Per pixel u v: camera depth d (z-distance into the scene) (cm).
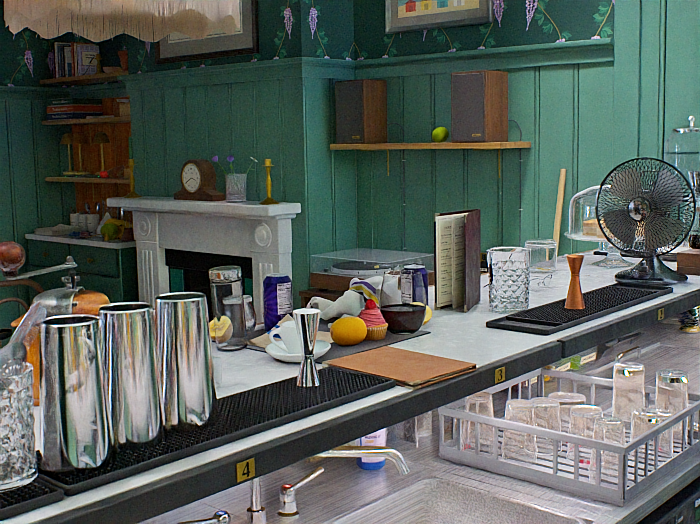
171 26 313.5
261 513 153.2
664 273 243.6
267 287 187.3
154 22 314.6
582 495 165.4
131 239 513.3
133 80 485.1
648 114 340.1
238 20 277.9
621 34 341.9
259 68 420.9
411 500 173.3
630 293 224.3
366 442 180.2
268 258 423.1
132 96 491.1
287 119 415.7
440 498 175.7
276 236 416.5
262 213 404.2
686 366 253.9
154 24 314.7
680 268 259.6
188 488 111.4
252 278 441.4
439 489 175.6
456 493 173.0
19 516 99.5
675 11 329.1
